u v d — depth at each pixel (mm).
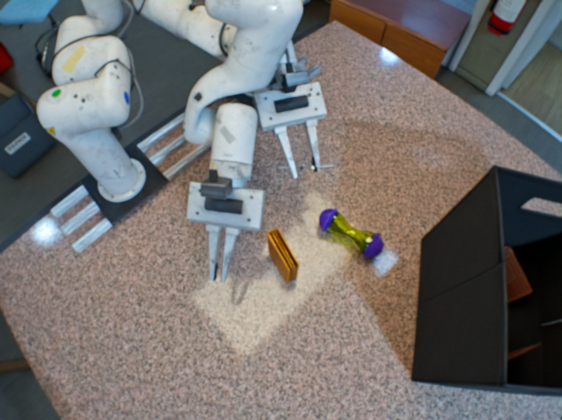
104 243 775
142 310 707
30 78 2191
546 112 2082
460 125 950
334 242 783
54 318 692
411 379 645
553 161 1891
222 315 707
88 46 574
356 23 1986
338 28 1144
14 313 692
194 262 758
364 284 739
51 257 756
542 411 604
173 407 622
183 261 759
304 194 839
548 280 698
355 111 963
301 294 729
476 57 2023
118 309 707
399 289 734
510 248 721
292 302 721
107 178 726
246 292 729
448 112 972
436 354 562
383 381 648
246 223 588
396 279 744
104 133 654
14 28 2517
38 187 1771
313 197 835
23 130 1654
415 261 763
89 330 684
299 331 693
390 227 801
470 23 1881
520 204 560
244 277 744
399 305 718
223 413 619
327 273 750
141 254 765
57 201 828
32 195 1747
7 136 1592
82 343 671
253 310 712
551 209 827
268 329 695
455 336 509
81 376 640
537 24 1572
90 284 730
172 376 649
